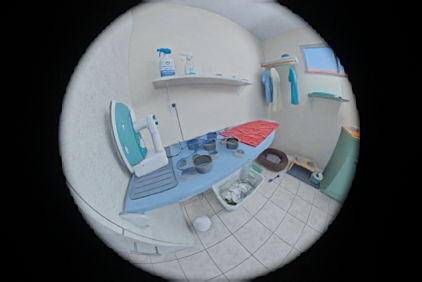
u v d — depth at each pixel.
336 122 0.324
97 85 0.091
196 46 0.487
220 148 0.361
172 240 0.194
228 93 0.792
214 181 0.213
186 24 0.340
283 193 0.690
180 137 0.677
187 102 0.626
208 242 0.396
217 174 0.226
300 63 0.519
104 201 0.063
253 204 0.714
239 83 0.709
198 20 0.353
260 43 0.827
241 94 0.884
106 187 0.092
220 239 0.417
